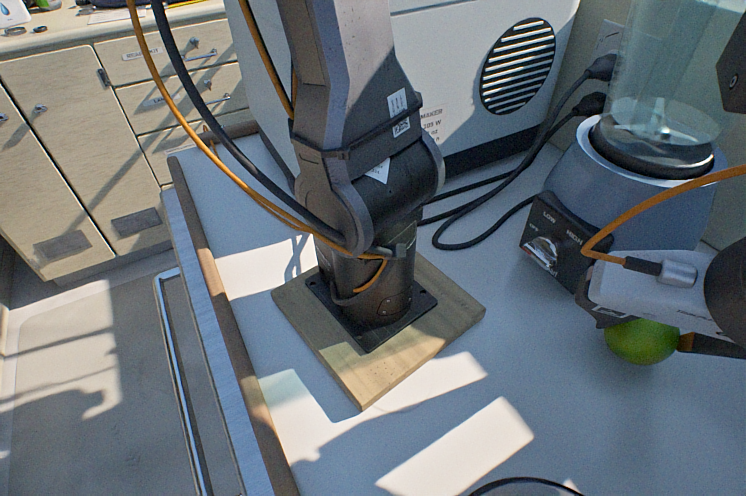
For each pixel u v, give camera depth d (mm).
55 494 1070
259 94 445
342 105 211
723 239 405
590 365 331
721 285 166
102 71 1158
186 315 1470
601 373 326
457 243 431
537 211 364
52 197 1304
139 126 1299
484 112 445
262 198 231
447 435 296
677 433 292
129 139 1309
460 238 436
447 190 494
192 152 564
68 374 1315
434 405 311
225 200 489
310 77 216
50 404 1245
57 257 1433
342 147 216
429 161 267
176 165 511
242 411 353
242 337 356
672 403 308
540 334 353
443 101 408
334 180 229
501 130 477
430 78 383
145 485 1085
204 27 1214
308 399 317
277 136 439
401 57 354
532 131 511
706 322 192
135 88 1227
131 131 1297
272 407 313
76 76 1137
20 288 1573
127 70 1188
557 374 327
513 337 351
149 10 1171
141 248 1573
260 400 299
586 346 344
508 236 437
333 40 196
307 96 222
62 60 1099
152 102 1273
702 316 185
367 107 222
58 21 1127
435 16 345
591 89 472
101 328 1437
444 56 375
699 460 279
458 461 283
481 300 379
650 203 157
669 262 185
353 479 277
